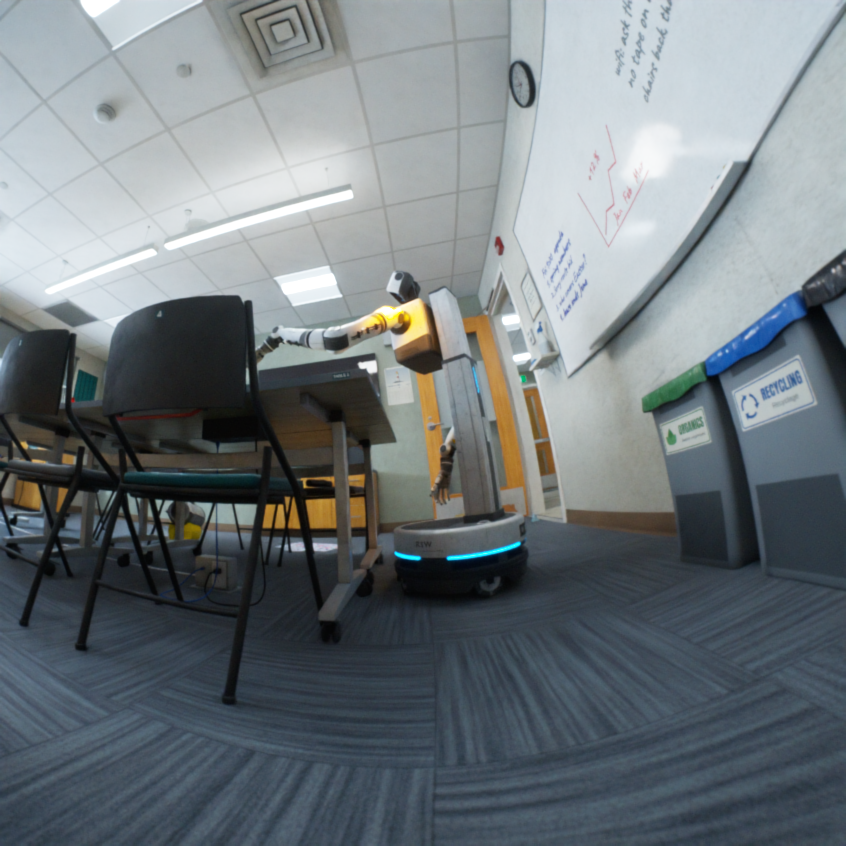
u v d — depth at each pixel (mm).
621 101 789
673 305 816
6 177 2143
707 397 506
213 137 2096
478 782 164
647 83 619
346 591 863
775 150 261
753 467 320
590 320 1446
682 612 303
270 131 2075
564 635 470
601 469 1402
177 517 1984
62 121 1834
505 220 2461
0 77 1444
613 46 689
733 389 409
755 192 360
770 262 358
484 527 964
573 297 1597
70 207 2528
